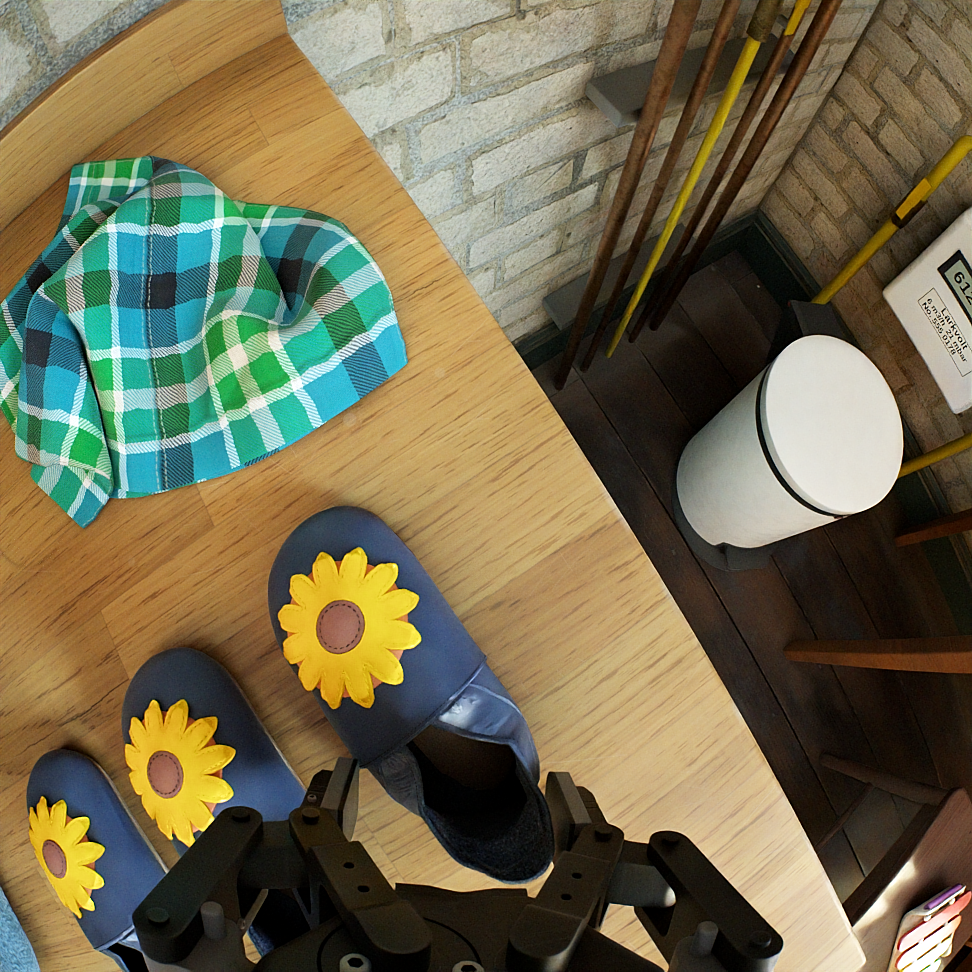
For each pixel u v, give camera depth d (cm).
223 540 22.2
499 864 16.2
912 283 73.7
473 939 9.9
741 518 94.6
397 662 17.6
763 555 108.8
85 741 20.1
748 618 112.4
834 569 115.0
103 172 24.6
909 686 109.7
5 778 19.2
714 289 127.5
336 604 18.2
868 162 82.4
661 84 45.6
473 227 66.0
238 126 26.7
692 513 110.9
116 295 20.5
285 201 25.6
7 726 19.8
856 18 58.4
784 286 121.9
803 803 104.3
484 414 23.6
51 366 19.5
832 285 98.9
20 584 21.3
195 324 23.0
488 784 20.3
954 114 57.8
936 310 71.5
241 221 23.5
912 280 73.4
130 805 19.7
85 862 15.7
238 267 23.0
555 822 16.8
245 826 12.6
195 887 9.7
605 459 118.2
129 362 21.2
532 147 57.8
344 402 22.6
